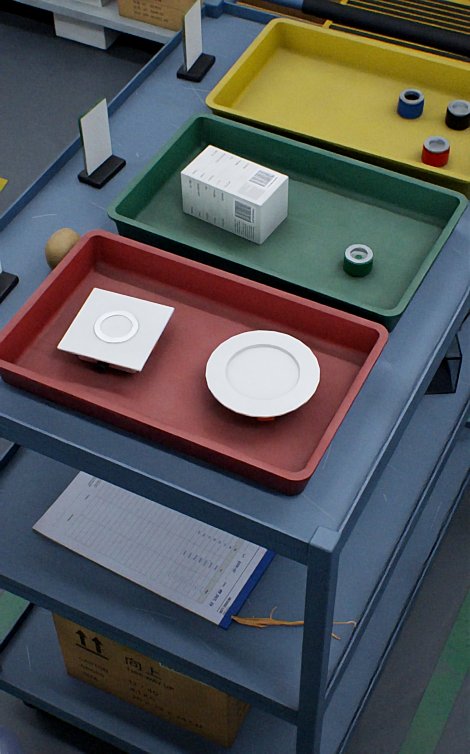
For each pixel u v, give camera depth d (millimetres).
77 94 3035
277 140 1457
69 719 1766
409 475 1617
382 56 1595
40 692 1789
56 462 1634
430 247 1387
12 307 1330
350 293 1337
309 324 1283
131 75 3089
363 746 1881
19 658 1827
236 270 1333
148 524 1560
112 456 1191
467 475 2054
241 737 1741
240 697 1419
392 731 1897
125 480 1177
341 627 1464
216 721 1672
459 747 1879
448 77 1571
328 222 1416
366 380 1256
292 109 1565
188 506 1155
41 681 1801
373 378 1258
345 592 1497
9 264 1377
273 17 1691
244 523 1129
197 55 1626
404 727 1902
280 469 1123
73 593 1497
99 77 3083
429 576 2087
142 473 1154
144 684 1690
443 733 1895
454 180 1419
